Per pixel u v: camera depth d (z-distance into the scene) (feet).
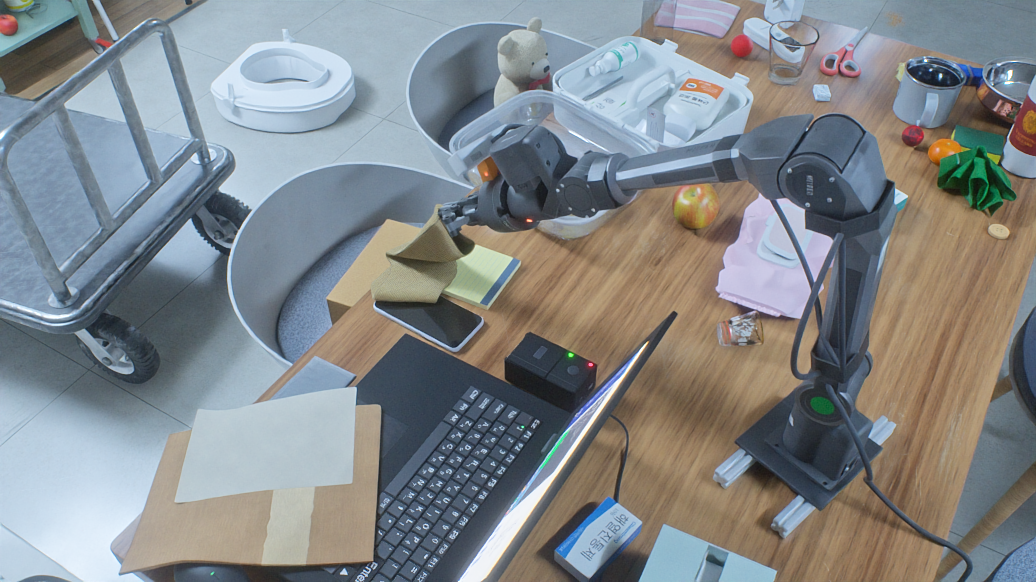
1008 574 4.129
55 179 7.258
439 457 3.569
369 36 10.661
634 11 11.068
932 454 3.655
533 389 3.838
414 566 3.243
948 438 3.709
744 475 3.589
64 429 6.696
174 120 9.473
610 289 4.318
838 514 3.464
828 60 5.754
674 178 3.019
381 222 5.872
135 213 6.962
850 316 2.962
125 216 6.649
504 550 2.501
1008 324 4.154
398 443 3.621
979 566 5.911
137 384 6.996
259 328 5.043
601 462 3.633
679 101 4.950
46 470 6.444
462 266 4.388
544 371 3.763
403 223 5.403
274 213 5.327
